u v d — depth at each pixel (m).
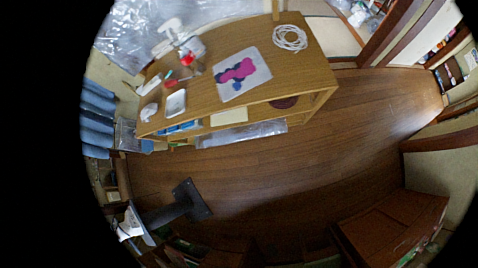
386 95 1.106
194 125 0.498
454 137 0.259
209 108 0.336
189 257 0.371
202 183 0.903
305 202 0.882
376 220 0.616
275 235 0.797
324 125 1.032
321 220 0.833
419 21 0.346
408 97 1.110
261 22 0.424
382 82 1.144
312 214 0.852
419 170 0.634
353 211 0.840
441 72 1.063
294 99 0.596
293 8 1.441
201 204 0.837
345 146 0.989
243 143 0.998
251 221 0.832
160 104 0.343
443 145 0.376
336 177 0.929
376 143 0.988
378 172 0.921
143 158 0.911
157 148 0.795
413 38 0.569
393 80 1.159
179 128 0.485
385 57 0.944
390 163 0.934
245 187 0.911
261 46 0.388
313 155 0.976
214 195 0.881
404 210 0.494
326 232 0.729
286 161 0.966
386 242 0.325
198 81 0.359
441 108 1.090
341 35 1.299
